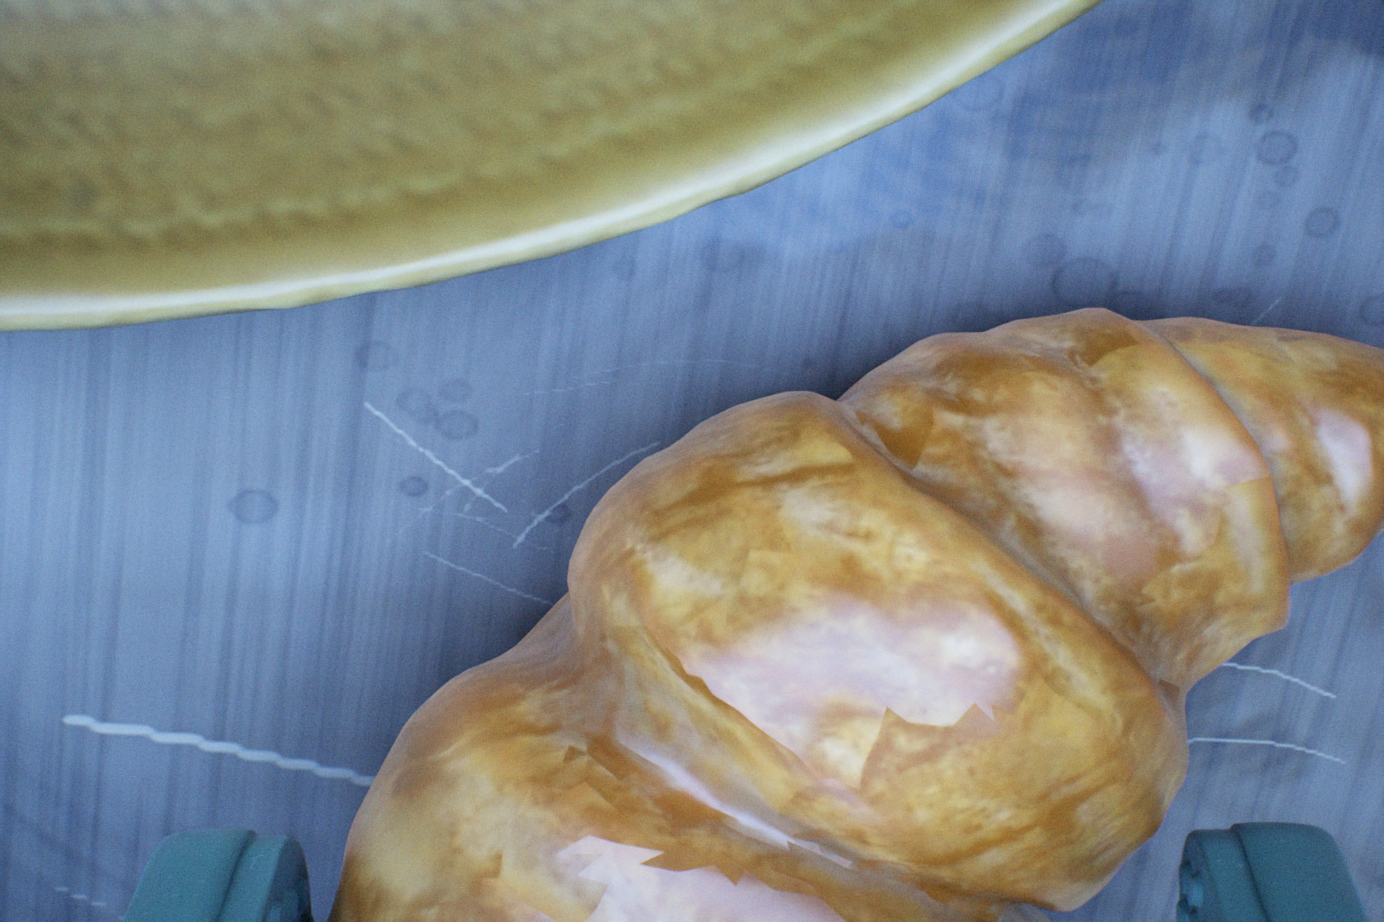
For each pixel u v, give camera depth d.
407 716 0.220
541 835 0.180
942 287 0.210
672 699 0.181
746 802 0.182
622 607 0.183
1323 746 0.237
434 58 0.186
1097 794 0.181
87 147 0.182
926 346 0.200
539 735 0.187
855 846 0.181
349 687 0.218
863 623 0.174
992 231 0.209
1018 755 0.175
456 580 0.215
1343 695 0.235
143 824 0.221
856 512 0.178
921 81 0.182
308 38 0.186
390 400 0.207
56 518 0.207
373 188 0.183
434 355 0.206
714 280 0.207
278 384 0.205
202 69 0.185
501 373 0.207
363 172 0.184
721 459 0.185
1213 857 0.192
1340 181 0.212
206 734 0.218
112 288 0.178
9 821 0.219
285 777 0.221
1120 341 0.194
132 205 0.181
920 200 0.206
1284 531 0.196
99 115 0.183
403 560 0.214
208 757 0.219
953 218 0.208
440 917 0.183
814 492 0.180
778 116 0.183
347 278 0.180
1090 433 0.189
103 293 0.177
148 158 0.183
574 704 0.189
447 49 0.186
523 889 0.179
